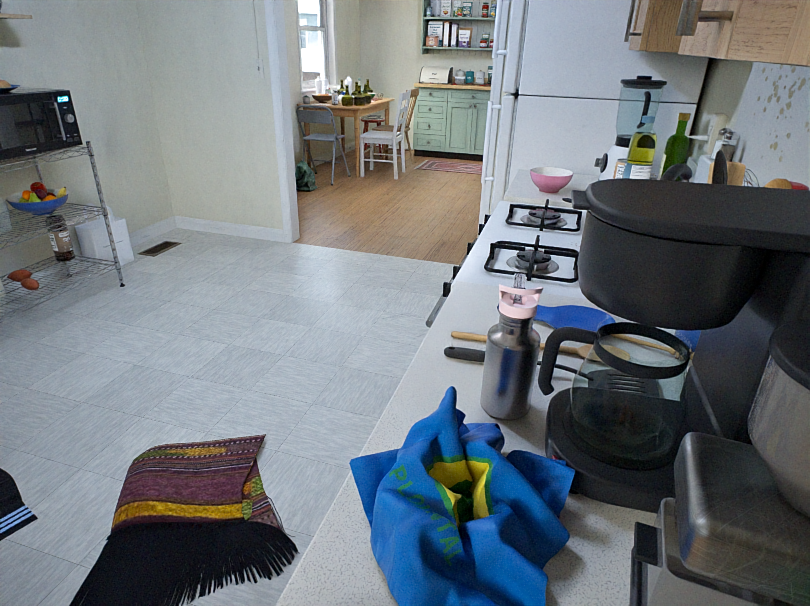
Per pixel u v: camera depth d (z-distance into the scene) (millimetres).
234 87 3614
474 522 514
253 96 3601
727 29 579
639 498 577
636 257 487
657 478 586
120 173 3666
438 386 803
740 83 1569
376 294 3223
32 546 1590
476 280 1205
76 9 3166
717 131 1660
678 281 476
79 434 2038
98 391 2286
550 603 495
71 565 1536
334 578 513
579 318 991
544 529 540
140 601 1436
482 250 1380
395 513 508
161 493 1696
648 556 440
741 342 540
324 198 5145
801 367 325
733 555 360
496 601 492
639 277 491
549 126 2133
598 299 538
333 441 2035
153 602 1435
